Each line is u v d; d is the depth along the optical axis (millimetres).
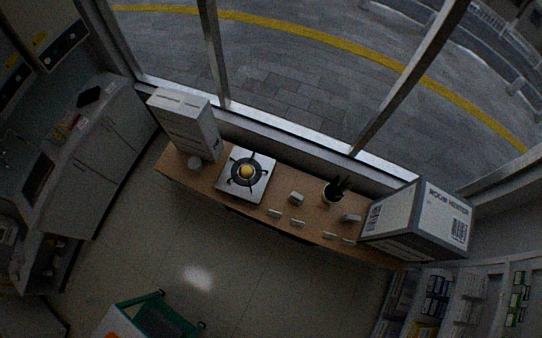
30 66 761
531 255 367
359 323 1355
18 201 918
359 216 1240
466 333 609
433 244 733
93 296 1360
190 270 1557
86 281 1414
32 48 655
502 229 804
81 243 1547
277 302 1463
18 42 620
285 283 1531
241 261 1606
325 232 1284
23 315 759
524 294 367
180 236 1677
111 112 1364
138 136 1768
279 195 1423
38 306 1025
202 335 1318
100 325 754
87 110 1248
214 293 1484
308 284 1525
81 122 1163
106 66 1488
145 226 1697
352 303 1439
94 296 1362
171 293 1461
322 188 1446
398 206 964
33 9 537
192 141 1297
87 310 1285
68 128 1179
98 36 1126
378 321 1261
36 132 1057
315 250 1647
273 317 1407
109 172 1550
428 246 777
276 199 1411
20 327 618
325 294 1485
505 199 761
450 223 745
